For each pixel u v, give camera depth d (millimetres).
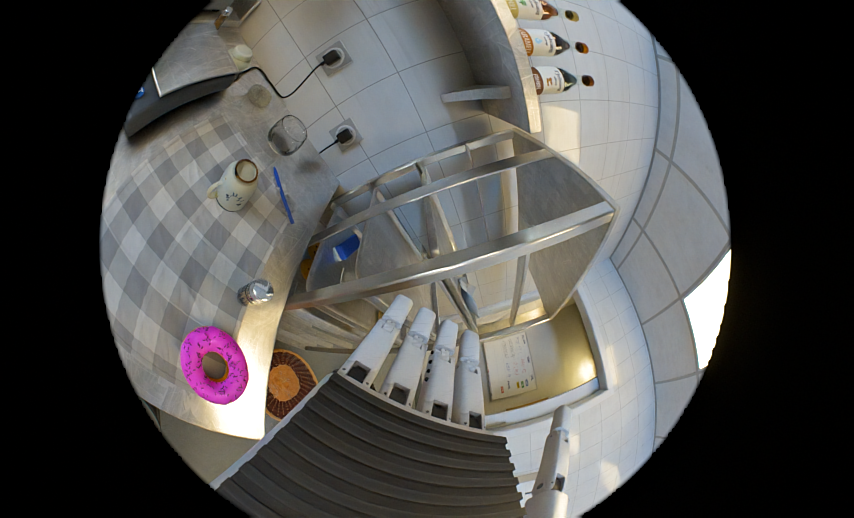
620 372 490
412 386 66
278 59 225
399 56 299
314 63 275
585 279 1122
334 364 1164
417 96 391
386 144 497
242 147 213
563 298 382
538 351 1771
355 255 597
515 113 261
